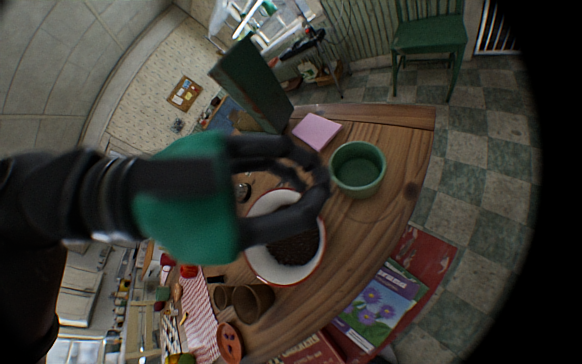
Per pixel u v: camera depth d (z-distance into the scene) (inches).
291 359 7.18
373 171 6.82
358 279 4.82
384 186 6.19
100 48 28.69
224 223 2.08
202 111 79.74
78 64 23.65
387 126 7.20
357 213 6.91
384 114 7.63
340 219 7.63
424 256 5.84
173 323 13.41
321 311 5.03
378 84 31.14
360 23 23.45
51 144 26.31
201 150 2.55
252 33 39.01
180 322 12.38
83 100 36.04
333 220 7.98
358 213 6.86
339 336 6.92
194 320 11.12
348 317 7.69
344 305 4.44
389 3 12.99
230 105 71.98
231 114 27.49
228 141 3.13
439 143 13.97
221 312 9.75
